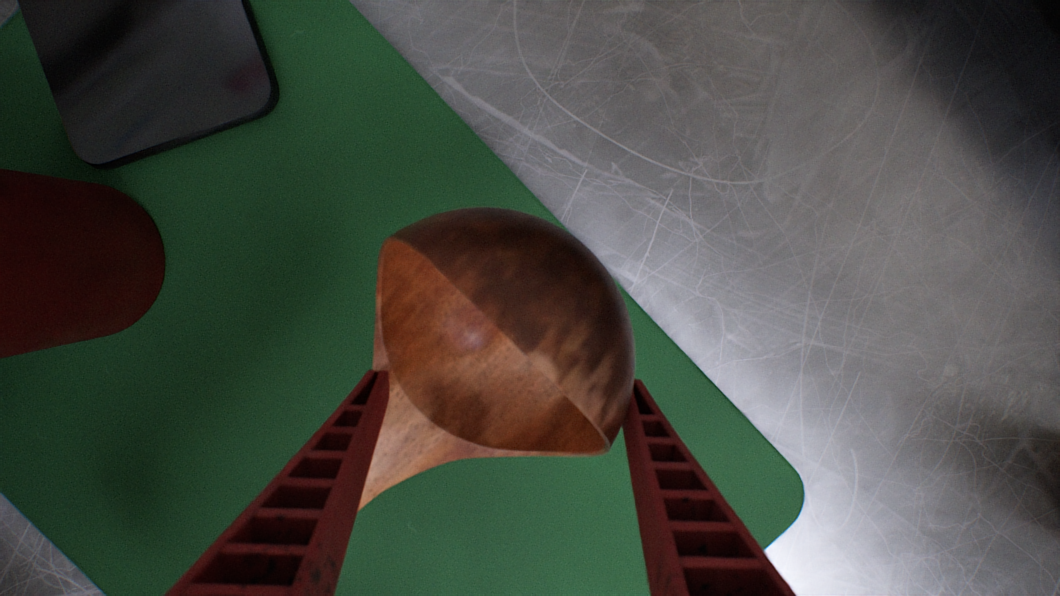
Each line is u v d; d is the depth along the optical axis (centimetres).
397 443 16.5
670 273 28.4
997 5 28.0
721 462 28.5
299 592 9.8
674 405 28.3
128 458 28.2
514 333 11.6
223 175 27.7
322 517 11.2
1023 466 29.0
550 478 28.4
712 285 28.5
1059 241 28.5
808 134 28.2
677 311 28.5
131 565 28.5
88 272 22.8
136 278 25.7
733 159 28.2
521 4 27.8
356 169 27.7
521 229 12.9
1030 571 29.2
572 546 28.6
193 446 28.2
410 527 28.5
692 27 27.9
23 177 22.1
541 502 28.5
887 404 28.8
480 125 28.1
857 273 28.5
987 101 28.2
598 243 28.4
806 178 28.3
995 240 28.5
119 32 26.5
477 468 28.4
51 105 27.5
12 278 19.4
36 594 28.9
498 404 16.7
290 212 27.8
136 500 28.3
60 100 26.6
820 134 28.2
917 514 29.1
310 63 27.5
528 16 27.9
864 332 28.6
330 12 27.4
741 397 28.7
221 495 28.4
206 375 28.1
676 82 28.1
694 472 12.8
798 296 28.5
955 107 28.2
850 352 28.7
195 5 26.4
